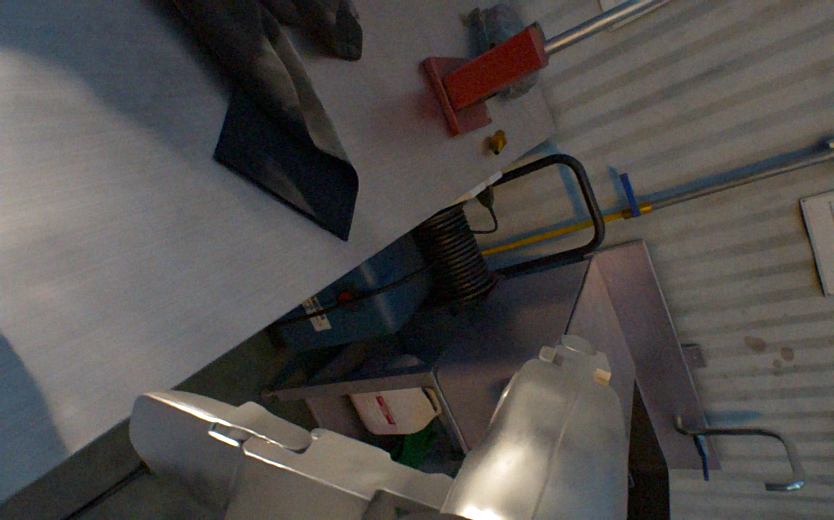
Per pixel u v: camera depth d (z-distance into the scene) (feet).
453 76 1.717
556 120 3.339
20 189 0.603
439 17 2.000
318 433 0.418
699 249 3.212
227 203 0.861
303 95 1.054
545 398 0.394
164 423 0.400
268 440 0.373
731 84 2.758
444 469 4.884
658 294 3.369
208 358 0.754
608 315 3.350
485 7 2.634
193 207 0.801
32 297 0.584
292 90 0.963
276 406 4.039
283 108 0.954
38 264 0.598
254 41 0.953
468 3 2.391
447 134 1.755
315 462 0.361
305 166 1.042
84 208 0.660
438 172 1.610
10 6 0.648
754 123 2.790
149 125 0.773
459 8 2.252
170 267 0.741
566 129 3.330
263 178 0.932
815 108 2.622
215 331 0.776
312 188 1.042
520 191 3.678
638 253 3.325
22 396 0.552
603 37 3.000
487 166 2.014
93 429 0.601
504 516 0.288
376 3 1.554
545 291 3.195
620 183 3.273
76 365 0.604
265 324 0.861
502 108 2.408
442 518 0.264
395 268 3.483
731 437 3.611
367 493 0.340
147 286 0.704
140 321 0.683
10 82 0.625
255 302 0.856
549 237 3.550
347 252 1.105
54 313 0.599
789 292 3.044
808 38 2.524
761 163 2.854
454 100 1.751
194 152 0.831
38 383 0.567
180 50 0.862
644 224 3.302
